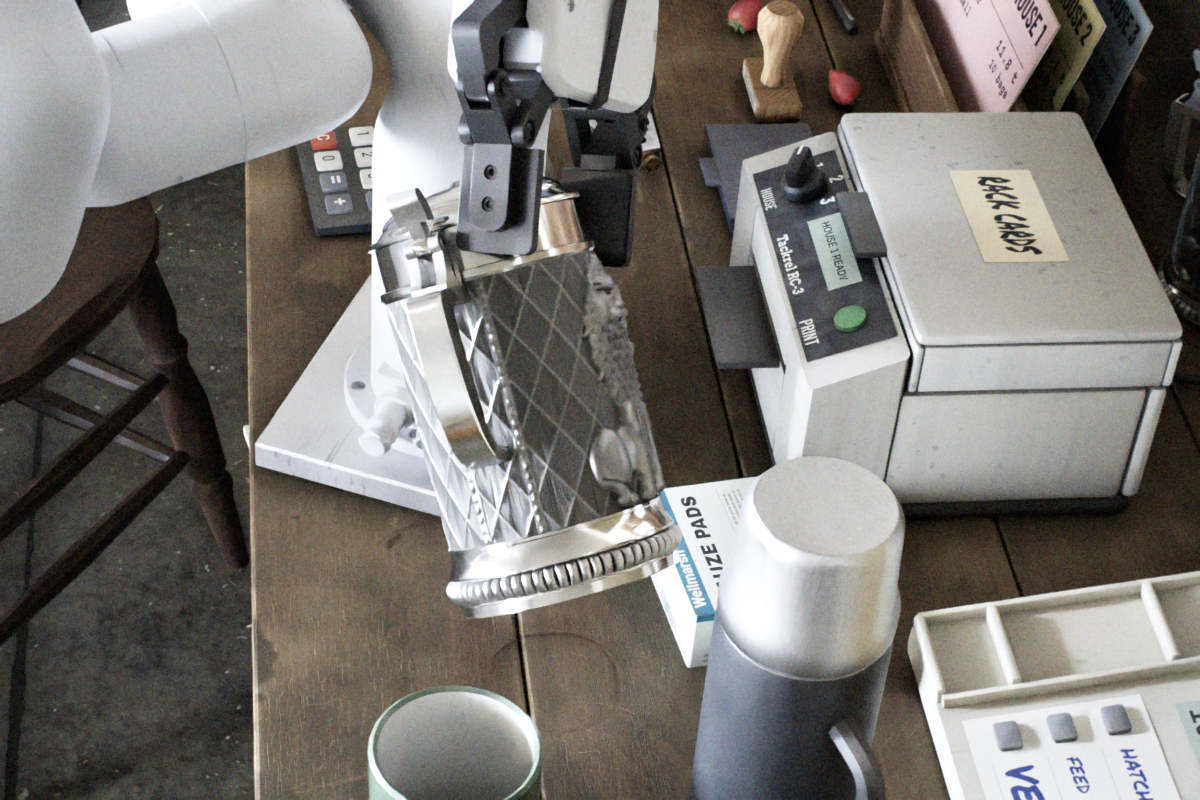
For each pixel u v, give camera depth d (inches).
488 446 35.66
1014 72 62.96
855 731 41.34
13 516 81.03
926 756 49.65
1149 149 67.60
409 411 53.87
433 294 35.35
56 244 42.06
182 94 45.88
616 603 52.46
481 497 36.62
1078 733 48.68
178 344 86.62
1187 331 61.27
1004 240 54.14
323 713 49.46
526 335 36.30
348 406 55.60
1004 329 51.66
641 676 50.85
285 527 53.58
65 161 39.84
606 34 36.62
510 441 36.34
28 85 38.05
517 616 52.02
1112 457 54.27
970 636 50.94
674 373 58.59
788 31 65.91
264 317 59.19
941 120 57.76
